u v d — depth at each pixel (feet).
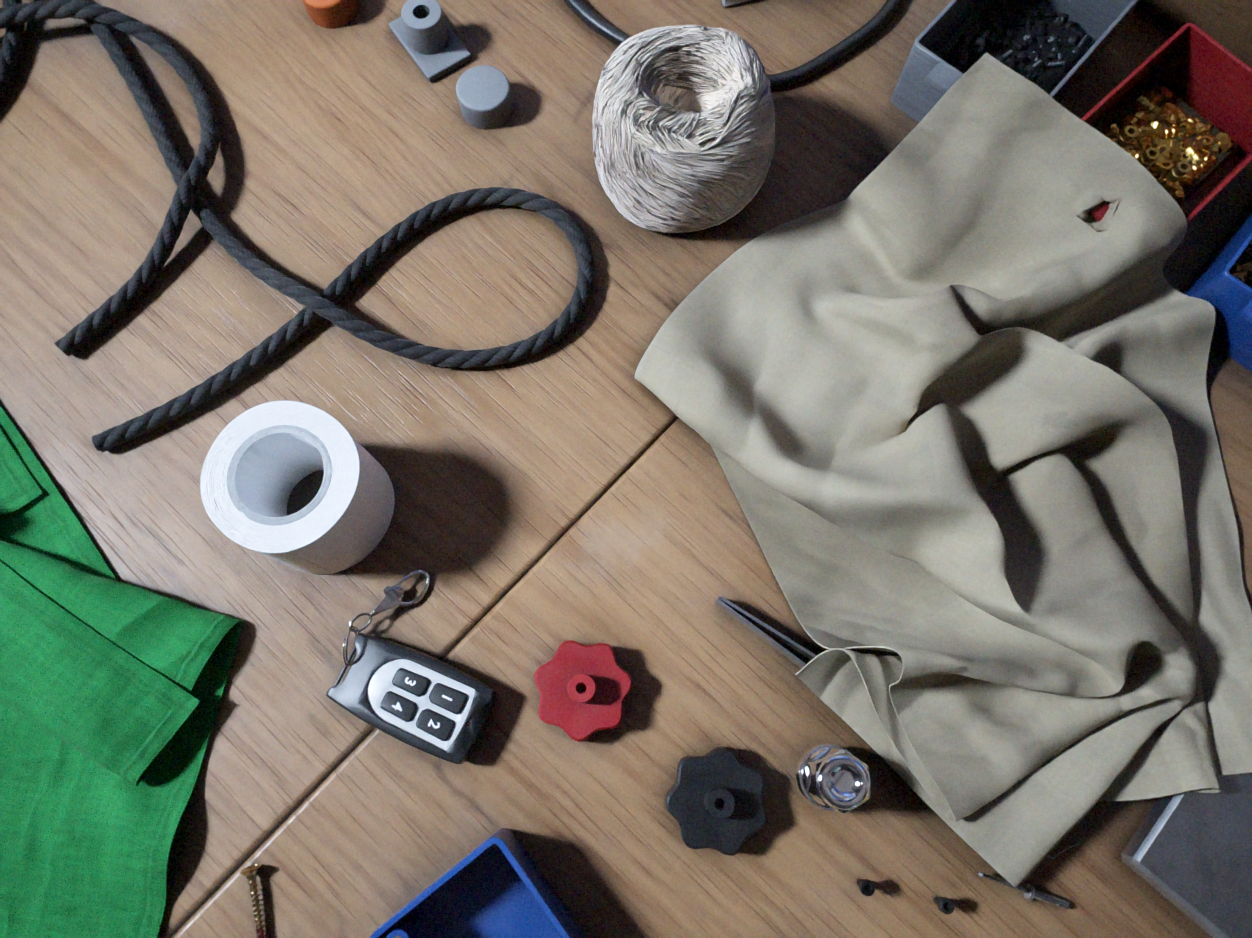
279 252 1.299
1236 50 1.366
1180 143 1.308
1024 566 1.137
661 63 1.163
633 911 1.075
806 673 1.084
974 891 1.085
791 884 1.085
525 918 1.064
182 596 1.167
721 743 1.127
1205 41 1.271
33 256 1.292
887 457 1.191
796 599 1.168
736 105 1.132
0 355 1.252
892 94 1.366
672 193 1.186
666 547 1.191
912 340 1.163
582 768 1.117
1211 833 1.056
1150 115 1.321
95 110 1.357
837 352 1.236
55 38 1.391
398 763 1.116
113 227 1.306
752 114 1.146
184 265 1.291
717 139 1.135
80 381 1.243
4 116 1.353
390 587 1.153
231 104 1.363
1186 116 1.320
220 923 1.066
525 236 1.310
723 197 1.206
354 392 1.244
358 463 1.045
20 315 1.268
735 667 1.151
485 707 1.099
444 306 1.279
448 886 1.072
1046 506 1.158
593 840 1.095
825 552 1.187
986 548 1.084
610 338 1.269
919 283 1.283
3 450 1.205
